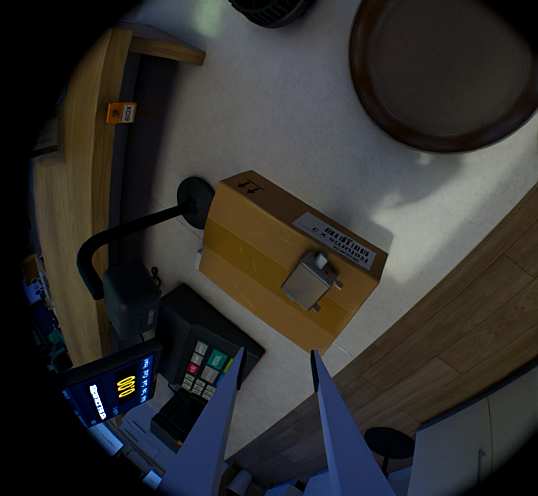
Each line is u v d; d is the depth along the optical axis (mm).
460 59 238
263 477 3236
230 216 337
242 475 3277
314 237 313
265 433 2609
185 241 513
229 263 370
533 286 1098
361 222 353
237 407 696
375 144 309
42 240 467
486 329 1263
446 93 256
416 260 342
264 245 334
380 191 327
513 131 225
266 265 344
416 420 1689
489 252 1131
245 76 339
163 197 492
